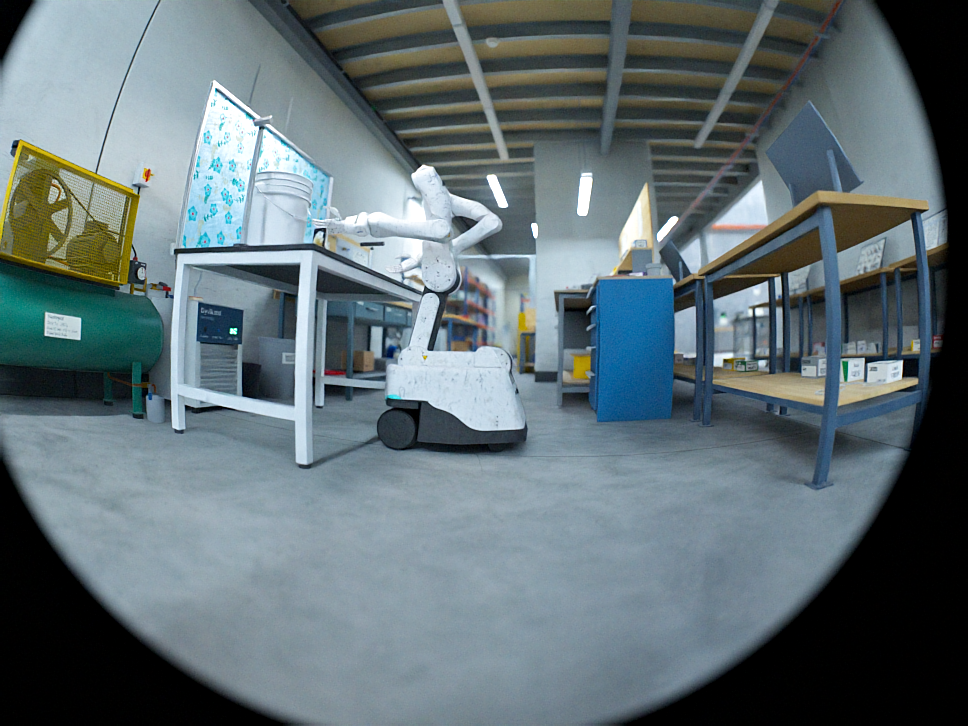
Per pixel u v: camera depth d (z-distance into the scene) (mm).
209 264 1667
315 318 3990
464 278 8819
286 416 1456
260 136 1728
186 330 2111
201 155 1836
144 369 1770
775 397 1314
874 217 1002
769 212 5245
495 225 2377
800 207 1085
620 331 2631
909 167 2000
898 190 2216
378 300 2896
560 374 3320
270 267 1976
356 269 1917
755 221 16847
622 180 5963
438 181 2015
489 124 5243
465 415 1814
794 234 1188
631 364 2577
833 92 3081
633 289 2659
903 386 812
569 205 6073
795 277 4234
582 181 4041
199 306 2131
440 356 2038
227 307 2368
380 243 2966
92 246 1377
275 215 1824
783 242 1278
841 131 3085
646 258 3288
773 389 1403
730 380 1981
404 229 1991
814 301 3826
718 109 4266
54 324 1182
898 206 865
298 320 1510
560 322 3394
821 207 983
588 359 3540
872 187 2649
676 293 2916
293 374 3228
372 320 3885
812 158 1162
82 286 1420
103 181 1427
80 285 1408
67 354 1263
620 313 2651
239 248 1609
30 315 1062
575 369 3619
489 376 1900
